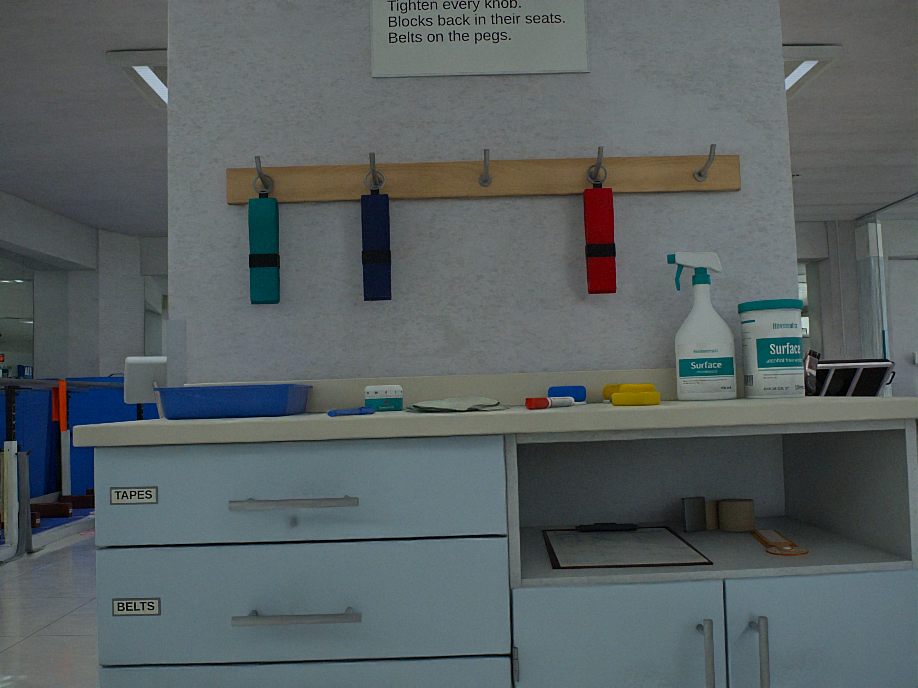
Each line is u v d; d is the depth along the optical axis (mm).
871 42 3923
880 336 7840
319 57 1603
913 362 8492
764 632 1050
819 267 8507
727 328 1454
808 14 3611
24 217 6388
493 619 1090
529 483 1549
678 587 1095
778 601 1096
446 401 1291
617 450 1555
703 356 1451
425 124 1598
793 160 6017
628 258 1588
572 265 1586
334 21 1608
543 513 1546
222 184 1586
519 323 1578
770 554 1205
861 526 1259
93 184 6046
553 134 1601
